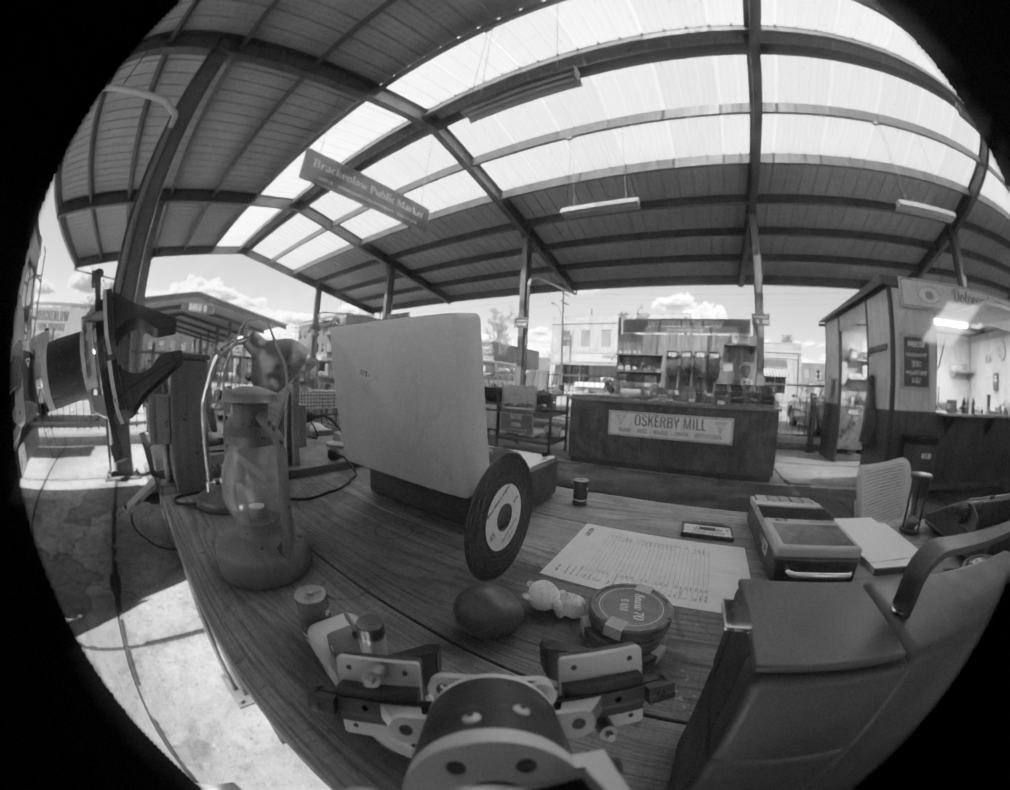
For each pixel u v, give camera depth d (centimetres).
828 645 8.6
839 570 32.0
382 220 831.9
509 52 340.5
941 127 151.7
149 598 72.7
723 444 351.3
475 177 609.3
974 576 6.1
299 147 486.7
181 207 520.4
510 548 44.8
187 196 465.8
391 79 348.2
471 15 260.4
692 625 31.2
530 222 773.5
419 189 701.9
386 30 260.3
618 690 12.2
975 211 221.7
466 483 49.4
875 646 7.1
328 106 390.6
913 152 250.7
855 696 6.1
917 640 5.7
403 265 1089.3
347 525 53.3
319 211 789.8
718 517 63.7
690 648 27.4
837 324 412.1
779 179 474.0
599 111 446.7
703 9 219.5
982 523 18.2
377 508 63.0
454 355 46.2
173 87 176.0
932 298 213.4
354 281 1261.2
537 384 779.7
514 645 29.4
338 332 59.5
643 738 17.1
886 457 249.7
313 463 80.6
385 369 53.9
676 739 16.4
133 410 17.1
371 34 260.9
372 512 60.7
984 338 241.9
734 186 532.5
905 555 31.0
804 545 35.6
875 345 289.6
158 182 169.6
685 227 698.9
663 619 26.9
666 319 575.9
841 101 263.4
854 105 255.0
